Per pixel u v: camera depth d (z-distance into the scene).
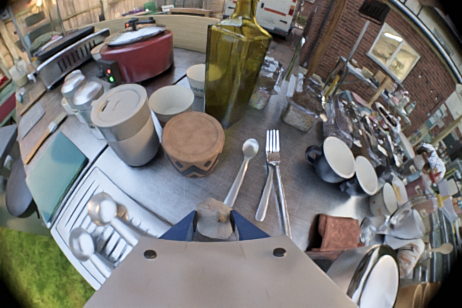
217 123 0.226
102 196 0.163
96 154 0.232
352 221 0.182
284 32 3.261
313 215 0.227
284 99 0.406
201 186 0.237
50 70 0.282
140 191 0.214
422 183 0.195
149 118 0.194
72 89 0.191
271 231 0.207
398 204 0.229
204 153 0.194
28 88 0.326
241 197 0.235
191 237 0.125
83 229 0.124
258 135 0.313
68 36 0.372
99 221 0.145
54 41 0.369
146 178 0.229
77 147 0.220
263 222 0.215
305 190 0.255
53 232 0.122
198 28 0.437
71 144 0.219
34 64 0.255
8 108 0.526
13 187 0.193
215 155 0.202
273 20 3.198
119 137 0.161
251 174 0.261
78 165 0.201
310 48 2.337
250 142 0.290
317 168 0.258
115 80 0.306
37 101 0.283
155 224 0.172
